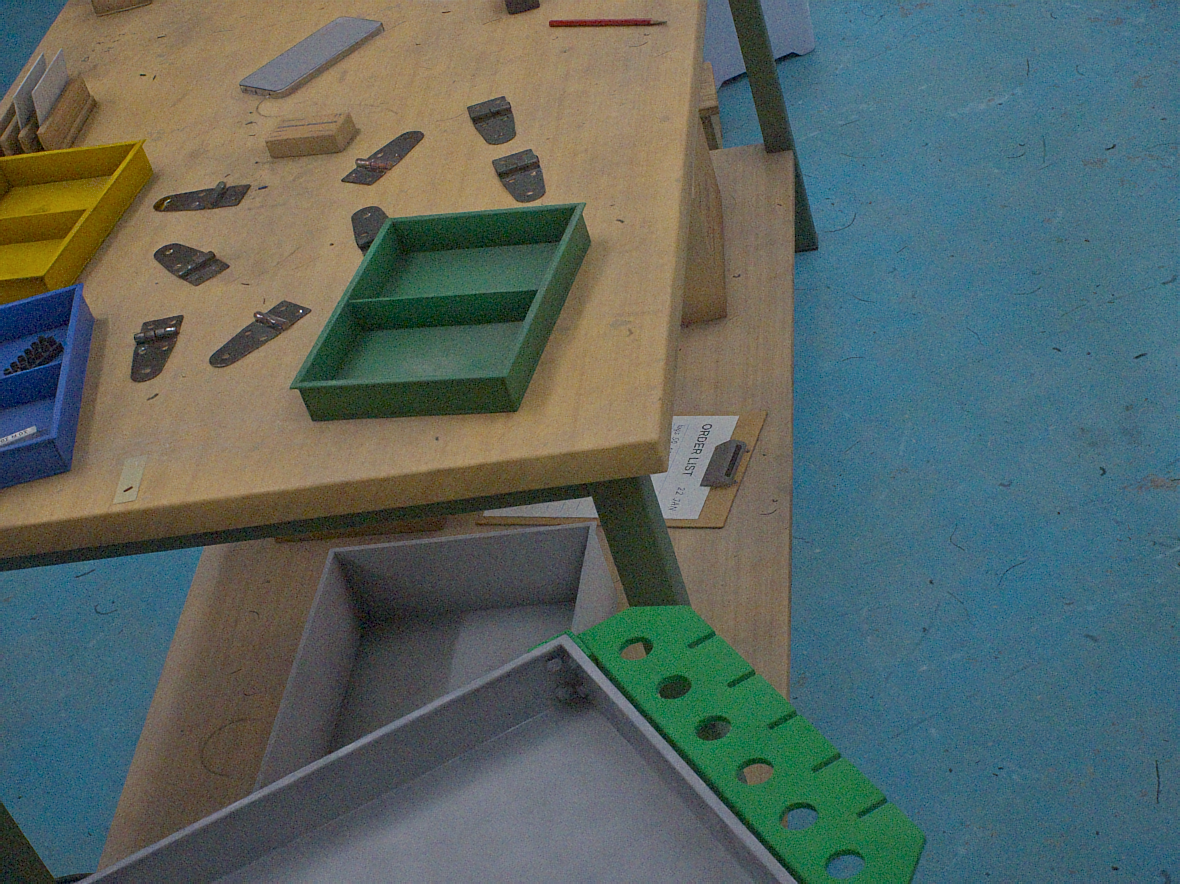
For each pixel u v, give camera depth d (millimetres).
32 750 2682
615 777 1411
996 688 2378
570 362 1618
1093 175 3196
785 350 2682
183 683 2426
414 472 1552
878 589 2559
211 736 2340
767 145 3087
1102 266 2995
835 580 2591
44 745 2684
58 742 2683
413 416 1608
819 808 1279
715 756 1336
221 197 1979
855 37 3745
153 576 2926
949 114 3445
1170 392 2730
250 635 2470
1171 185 3124
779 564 2353
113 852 2223
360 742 1415
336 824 1435
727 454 2511
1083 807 2204
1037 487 2641
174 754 2329
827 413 2867
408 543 2346
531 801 1411
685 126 1881
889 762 2326
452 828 1408
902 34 3714
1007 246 3092
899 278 3089
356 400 1609
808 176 3385
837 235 3223
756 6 2935
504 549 2335
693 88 1956
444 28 2177
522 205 1832
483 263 1760
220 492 1588
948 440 2759
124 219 1997
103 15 2451
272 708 2355
